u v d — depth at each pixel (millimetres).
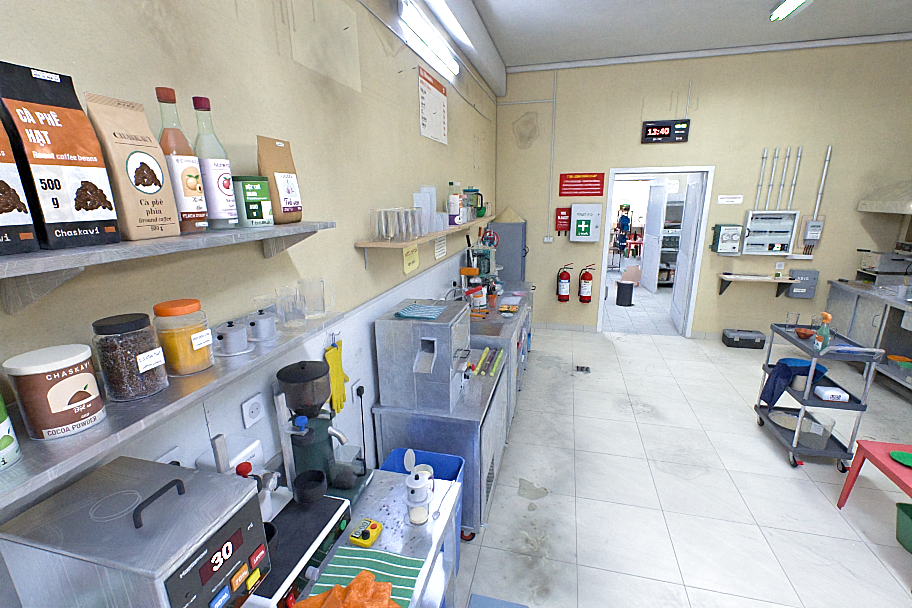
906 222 4429
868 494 2576
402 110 2345
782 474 2768
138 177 785
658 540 2256
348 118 1785
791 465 2857
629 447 3080
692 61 4561
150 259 966
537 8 3421
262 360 1018
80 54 808
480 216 3762
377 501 1375
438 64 2916
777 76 4415
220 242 875
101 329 752
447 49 3101
